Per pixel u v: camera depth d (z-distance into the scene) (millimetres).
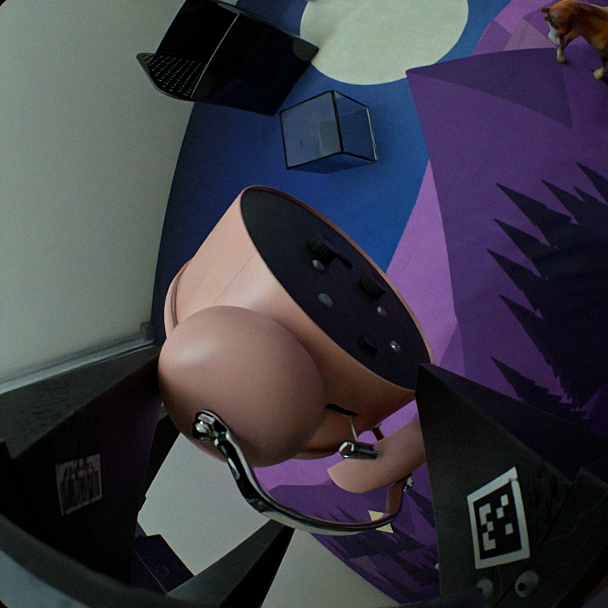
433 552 428
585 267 239
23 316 526
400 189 355
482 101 263
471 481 61
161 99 498
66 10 208
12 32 149
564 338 267
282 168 456
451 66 269
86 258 600
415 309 379
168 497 588
